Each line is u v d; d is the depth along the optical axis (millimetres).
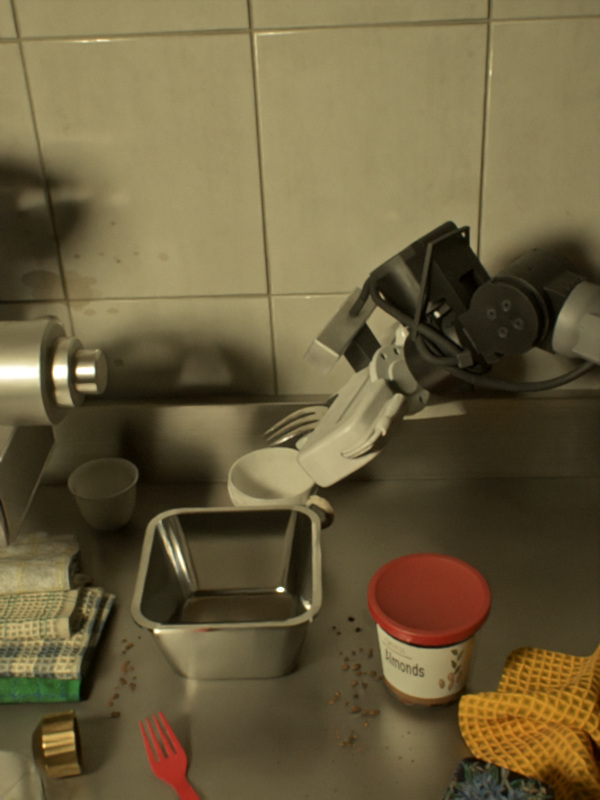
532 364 1065
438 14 890
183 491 1125
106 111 946
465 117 935
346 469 833
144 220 1000
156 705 874
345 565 1011
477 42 901
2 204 998
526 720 832
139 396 1105
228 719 857
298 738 837
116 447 1117
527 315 742
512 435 1087
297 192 979
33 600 935
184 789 794
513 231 990
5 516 780
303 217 992
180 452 1116
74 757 793
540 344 768
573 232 988
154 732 850
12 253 1024
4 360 763
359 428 817
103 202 992
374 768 809
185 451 1115
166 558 952
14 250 1023
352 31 900
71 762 793
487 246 999
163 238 1009
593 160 951
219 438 1105
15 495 801
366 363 876
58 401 785
